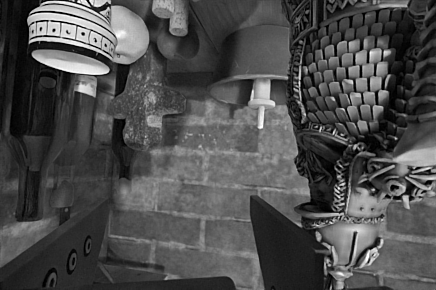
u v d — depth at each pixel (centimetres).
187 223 63.8
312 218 11.4
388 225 53.7
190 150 64.7
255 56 38.0
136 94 48.2
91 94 43.6
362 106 9.3
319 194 12.0
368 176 9.3
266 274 11.5
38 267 6.9
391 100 9.0
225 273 60.8
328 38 10.2
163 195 65.5
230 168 62.1
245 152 61.5
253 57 38.0
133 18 35.7
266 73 36.9
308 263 7.7
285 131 59.7
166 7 28.8
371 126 9.5
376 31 9.2
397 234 53.2
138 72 48.6
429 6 5.9
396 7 9.1
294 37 12.8
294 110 11.9
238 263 60.3
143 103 47.2
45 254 7.2
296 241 8.5
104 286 6.3
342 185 10.5
